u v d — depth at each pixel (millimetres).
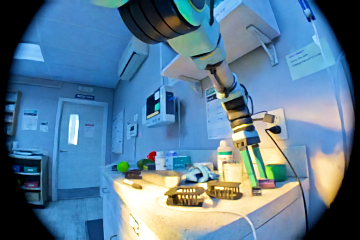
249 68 675
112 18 1713
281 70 553
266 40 571
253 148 444
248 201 302
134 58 1869
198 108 956
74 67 2702
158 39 213
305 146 456
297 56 503
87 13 1592
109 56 2476
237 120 430
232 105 453
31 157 2181
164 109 952
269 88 591
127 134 2341
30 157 2172
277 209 299
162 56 879
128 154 2212
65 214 2110
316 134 440
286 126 524
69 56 2369
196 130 954
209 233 197
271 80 585
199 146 917
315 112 448
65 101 3155
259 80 630
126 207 498
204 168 556
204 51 268
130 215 455
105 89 3685
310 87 465
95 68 2827
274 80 575
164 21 176
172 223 228
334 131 396
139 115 1930
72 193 2930
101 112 3603
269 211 281
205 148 872
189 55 287
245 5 429
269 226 280
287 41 535
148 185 492
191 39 242
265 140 588
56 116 2992
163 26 182
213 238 198
